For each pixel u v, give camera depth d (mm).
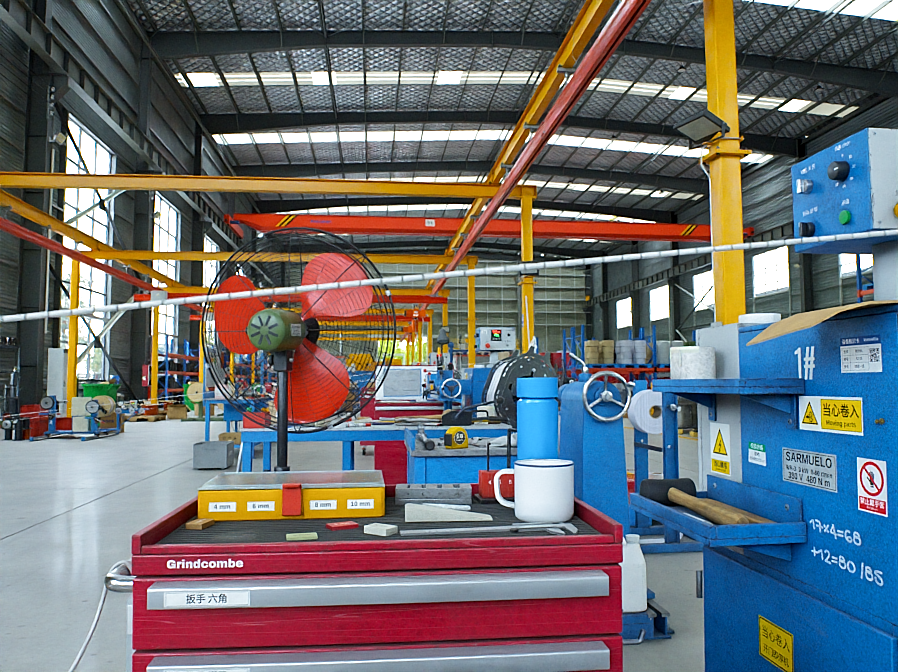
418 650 855
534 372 4454
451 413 3372
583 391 2889
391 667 828
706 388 1279
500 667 840
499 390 4425
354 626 856
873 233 402
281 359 2064
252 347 2233
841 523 1083
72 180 9899
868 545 1021
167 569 839
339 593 828
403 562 867
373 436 3255
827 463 1118
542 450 1106
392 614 861
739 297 4489
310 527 987
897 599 960
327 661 822
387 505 1164
